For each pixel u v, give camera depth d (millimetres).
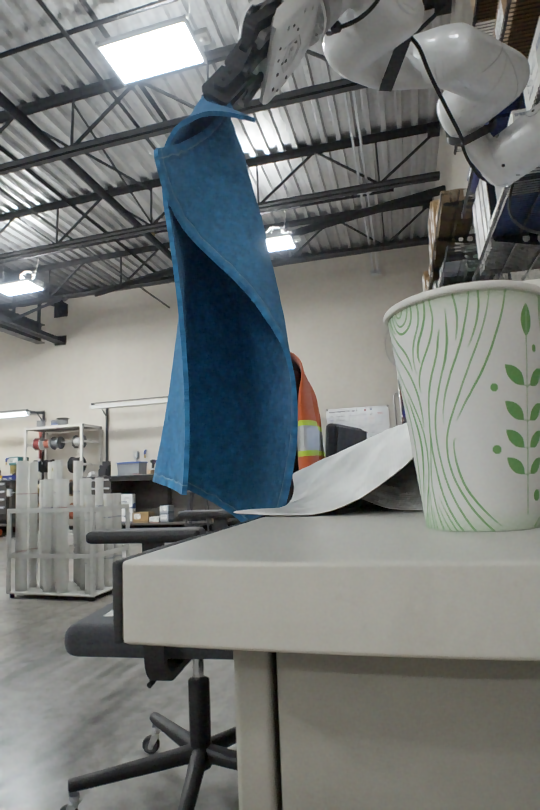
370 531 243
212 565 173
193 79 4284
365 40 623
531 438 222
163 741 1462
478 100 754
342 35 639
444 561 155
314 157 5390
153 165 5405
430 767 174
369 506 431
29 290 6976
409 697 179
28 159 4323
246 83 543
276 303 456
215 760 1143
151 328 8480
